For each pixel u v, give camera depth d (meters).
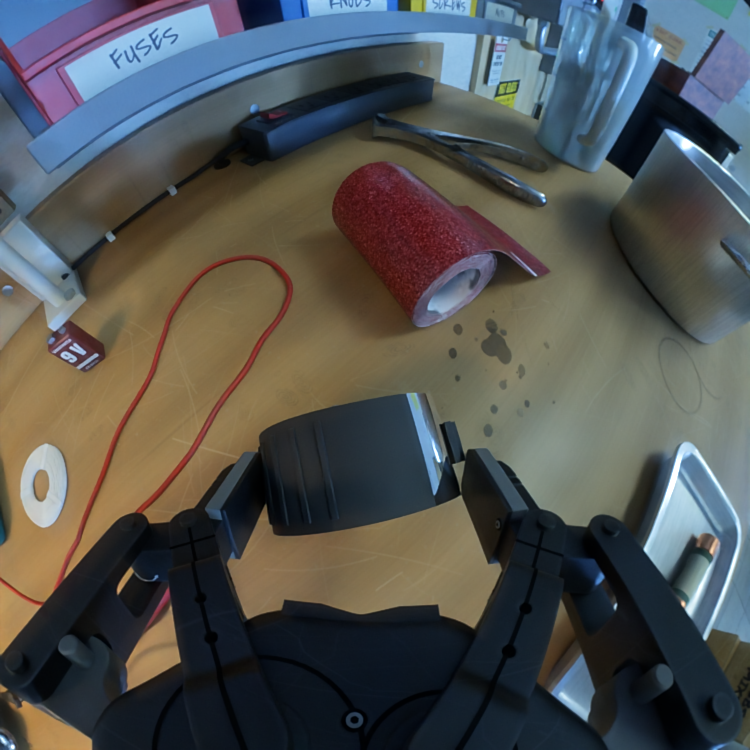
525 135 0.260
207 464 0.168
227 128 0.264
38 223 0.202
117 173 0.227
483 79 0.408
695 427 0.109
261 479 0.110
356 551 0.139
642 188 0.125
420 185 0.143
